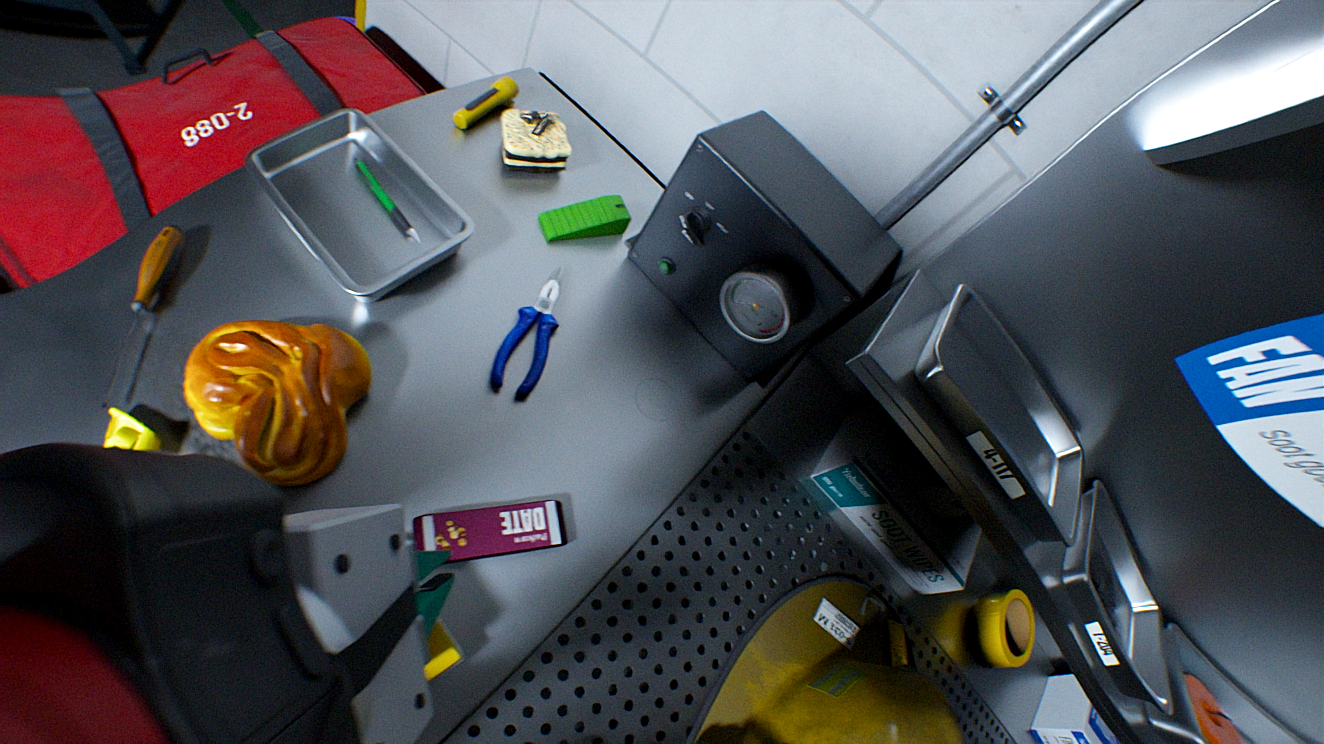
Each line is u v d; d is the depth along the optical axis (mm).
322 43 715
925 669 488
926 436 369
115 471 59
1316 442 261
